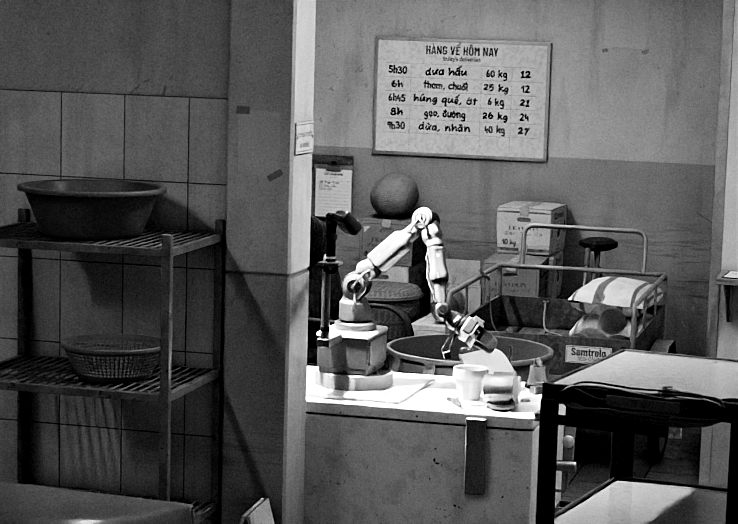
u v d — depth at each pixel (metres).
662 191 10.876
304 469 5.972
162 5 5.737
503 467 5.882
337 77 11.208
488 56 10.981
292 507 5.874
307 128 5.762
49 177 5.877
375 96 11.156
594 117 10.908
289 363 5.754
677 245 10.896
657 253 10.927
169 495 5.443
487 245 11.137
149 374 5.606
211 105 5.734
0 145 5.899
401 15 11.079
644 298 8.733
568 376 5.355
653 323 9.173
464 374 6.037
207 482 5.888
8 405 6.003
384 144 11.179
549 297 10.672
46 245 5.412
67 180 5.760
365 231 10.825
